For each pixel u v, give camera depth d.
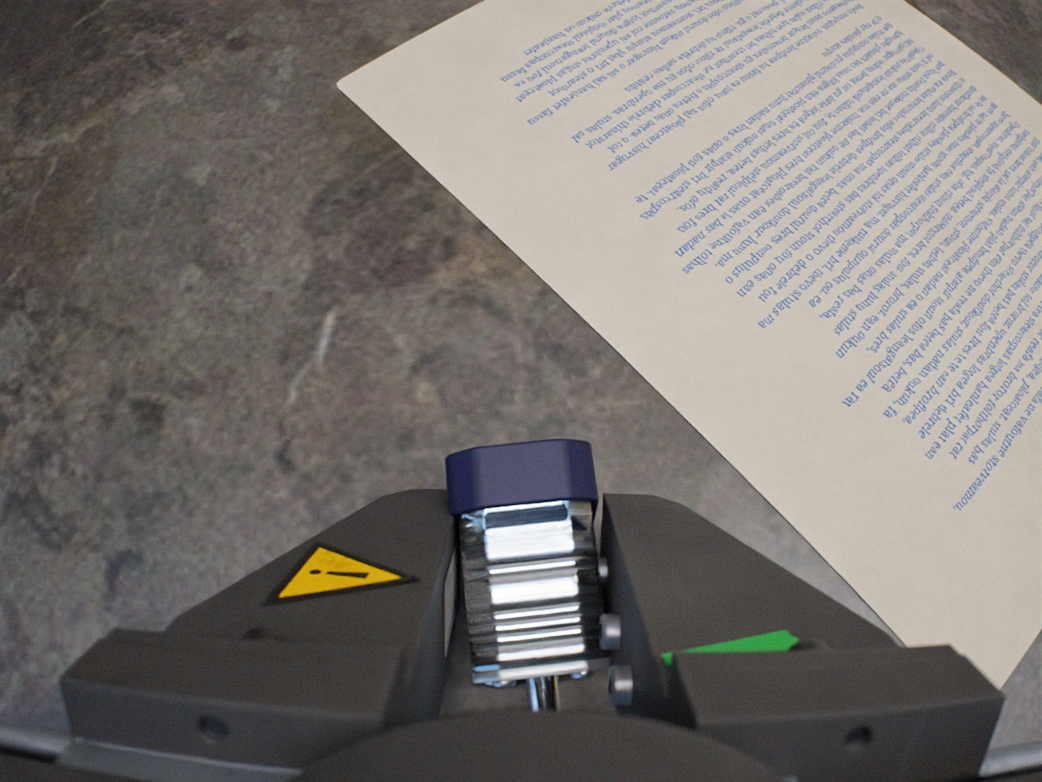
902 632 0.169
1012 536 0.178
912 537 0.179
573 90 0.238
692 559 0.116
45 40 0.259
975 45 0.258
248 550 0.178
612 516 0.134
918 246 0.215
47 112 0.241
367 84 0.240
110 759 0.062
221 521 0.181
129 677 0.065
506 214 0.217
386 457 0.188
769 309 0.205
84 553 0.176
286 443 0.189
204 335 0.202
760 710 0.065
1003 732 0.158
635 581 0.107
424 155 0.227
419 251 0.213
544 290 0.208
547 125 0.232
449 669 0.167
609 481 0.186
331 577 0.105
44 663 0.165
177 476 0.185
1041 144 0.236
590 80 0.240
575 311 0.205
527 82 0.240
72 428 0.190
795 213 0.219
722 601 0.101
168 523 0.180
